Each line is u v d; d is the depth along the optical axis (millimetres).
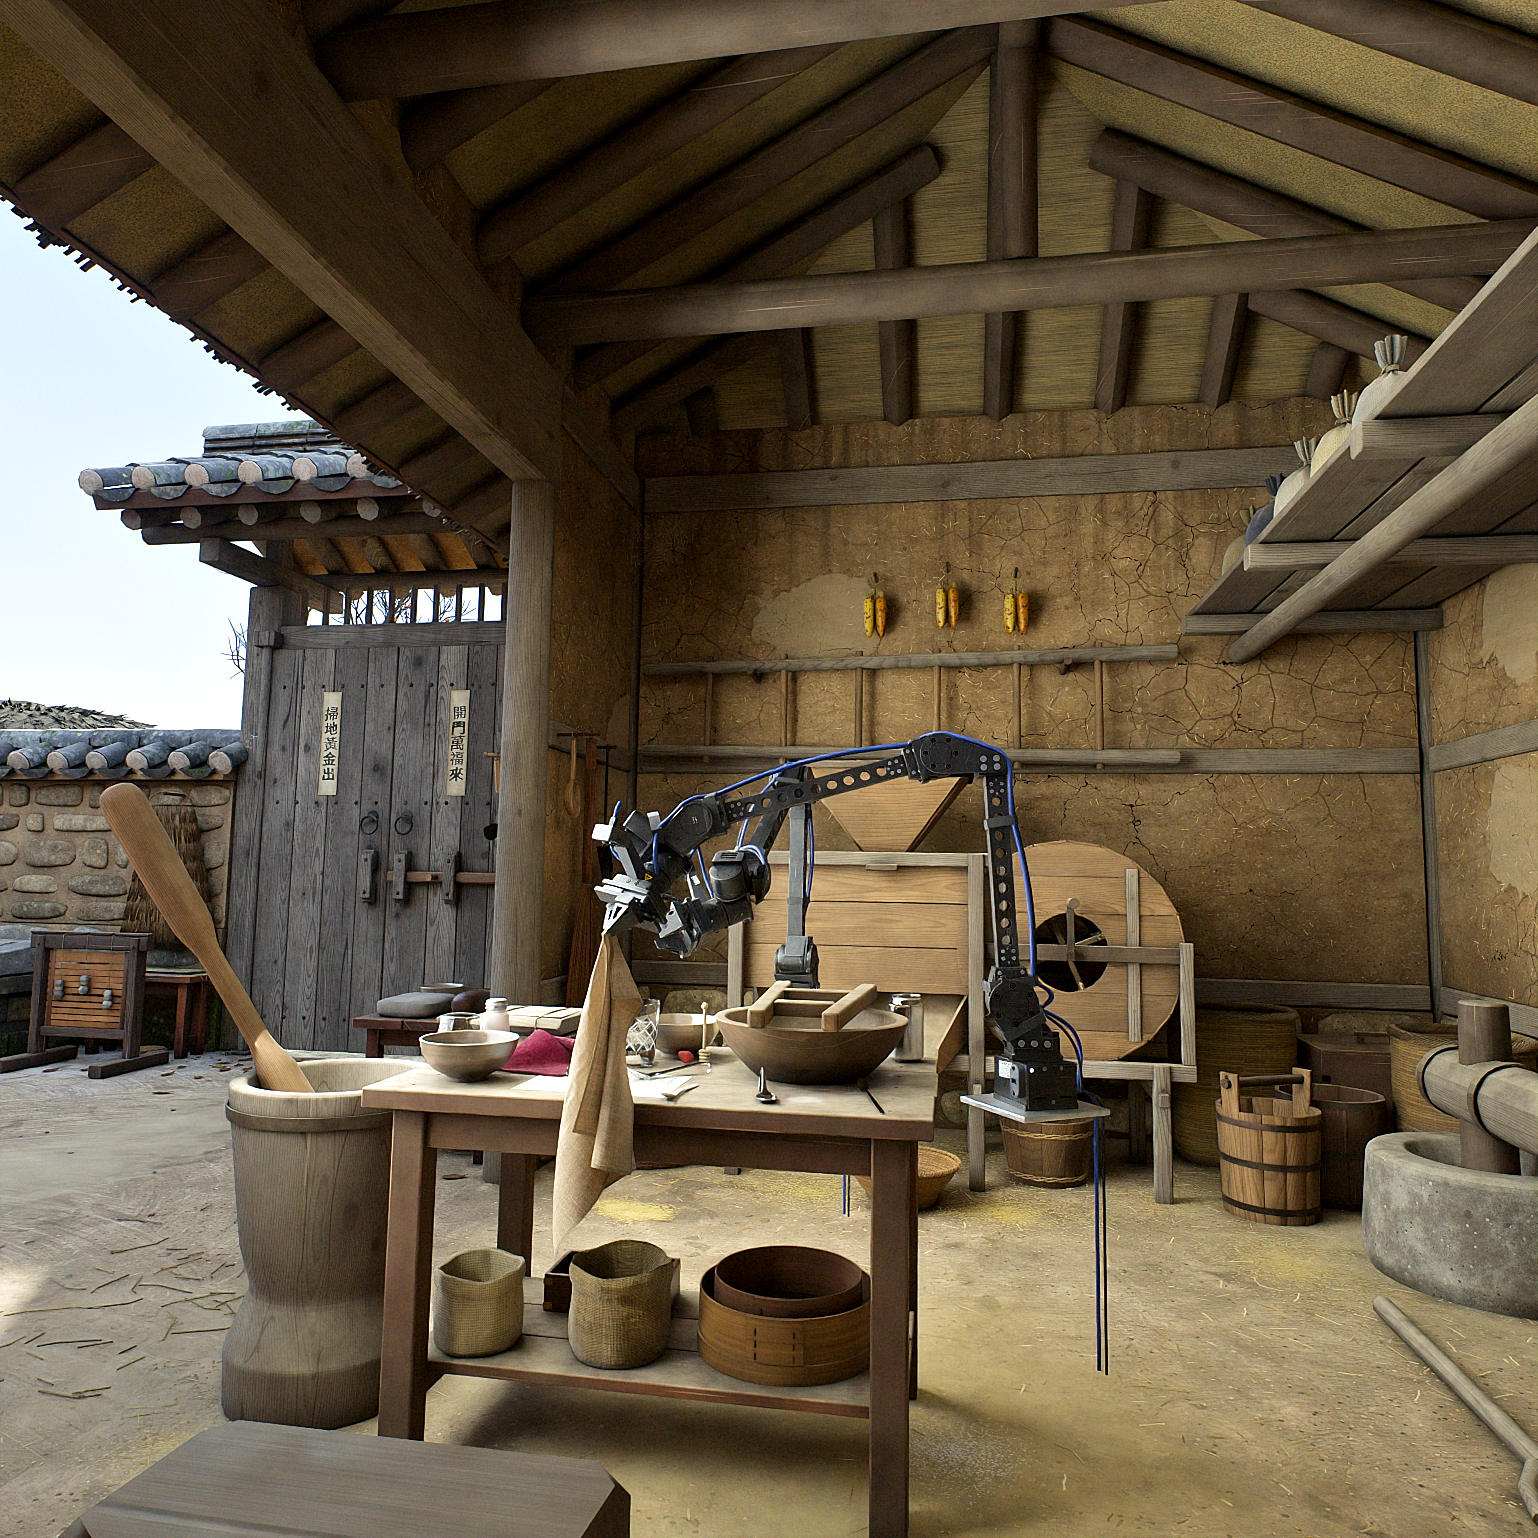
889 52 3233
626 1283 1707
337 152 2288
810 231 3700
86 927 5610
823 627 4335
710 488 4465
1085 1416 1899
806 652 4337
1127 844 4043
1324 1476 1720
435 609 5586
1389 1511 1628
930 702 4229
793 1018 2018
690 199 3323
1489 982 3454
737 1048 1806
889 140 3604
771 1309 1693
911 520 4316
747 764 4318
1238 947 3938
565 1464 217
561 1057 1903
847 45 3126
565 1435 1806
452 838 5313
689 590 4452
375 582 6161
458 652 5409
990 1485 1679
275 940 5426
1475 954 3546
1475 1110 2529
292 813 5481
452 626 5468
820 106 3301
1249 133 3301
